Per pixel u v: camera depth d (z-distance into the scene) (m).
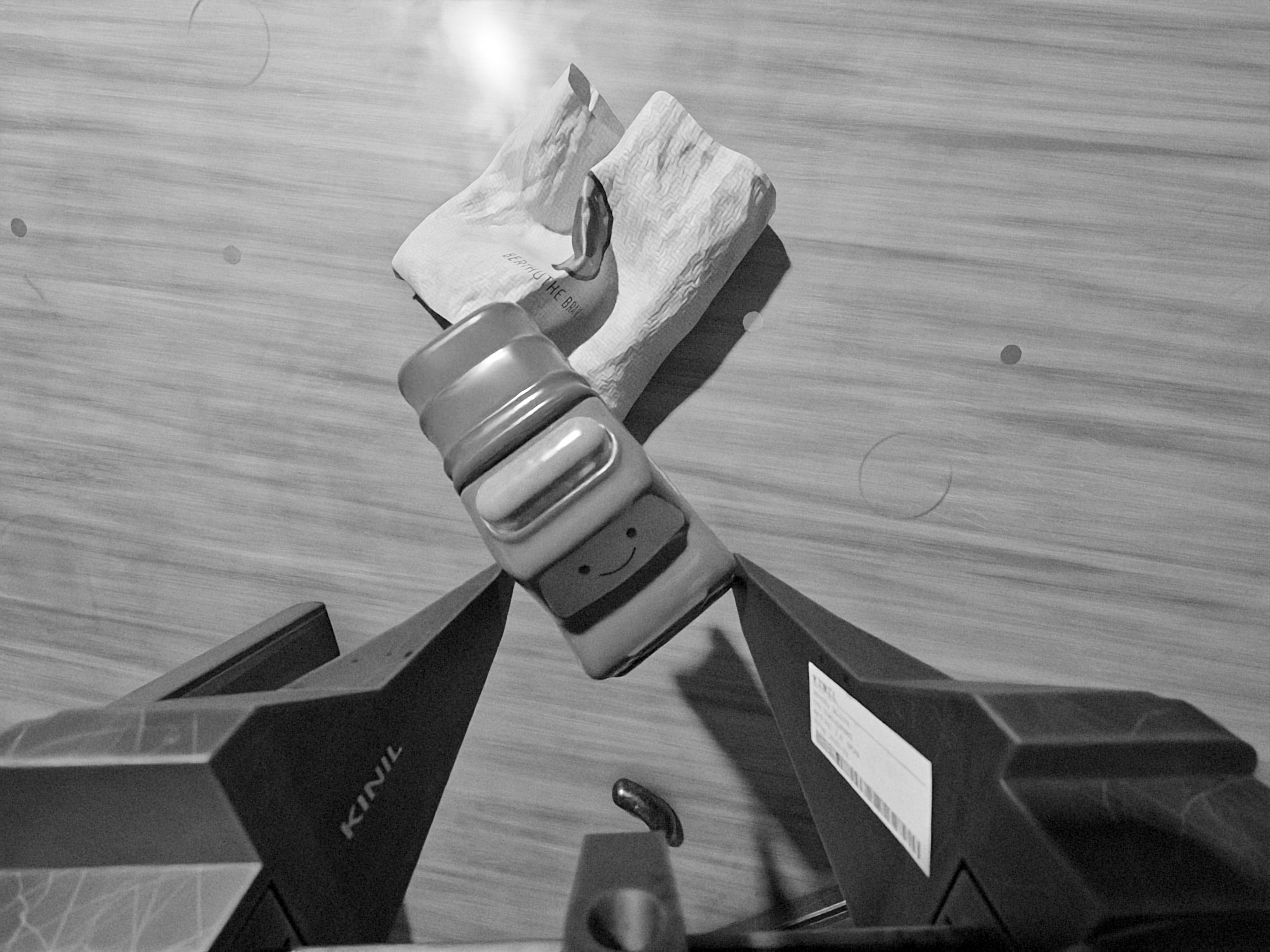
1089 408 0.288
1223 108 0.257
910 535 0.310
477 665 0.098
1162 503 0.294
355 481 0.336
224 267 0.318
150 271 0.322
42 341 0.338
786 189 0.282
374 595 0.350
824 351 0.295
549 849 0.376
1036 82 0.262
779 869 0.362
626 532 0.089
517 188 0.288
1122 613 0.308
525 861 0.380
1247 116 0.257
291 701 0.050
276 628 0.312
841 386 0.298
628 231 0.255
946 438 0.298
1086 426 0.290
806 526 0.315
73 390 0.342
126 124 0.307
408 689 0.073
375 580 0.348
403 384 0.108
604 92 0.281
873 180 0.277
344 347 0.320
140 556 0.361
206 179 0.309
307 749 0.053
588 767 0.360
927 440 0.299
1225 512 0.292
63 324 0.334
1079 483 0.296
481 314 0.108
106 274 0.325
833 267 0.287
